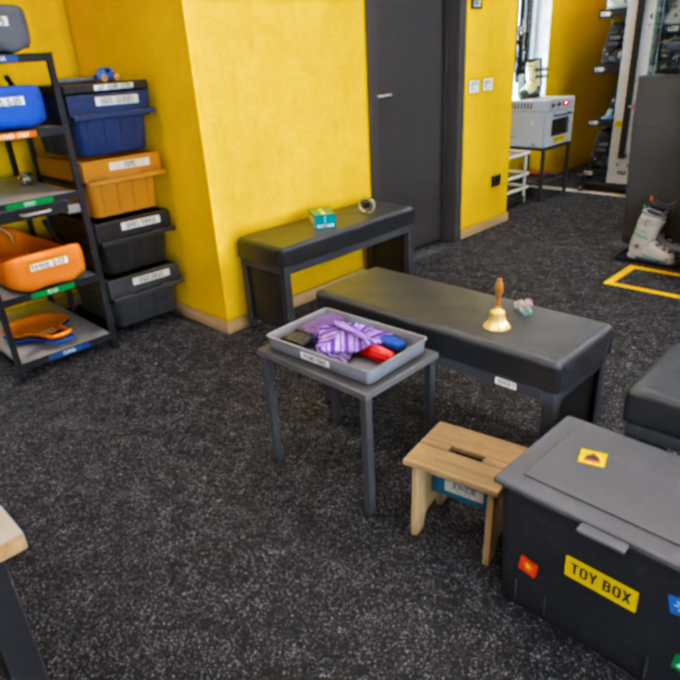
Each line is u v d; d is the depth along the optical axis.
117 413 2.563
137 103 2.905
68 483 2.149
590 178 5.874
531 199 5.579
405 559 1.740
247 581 1.700
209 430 2.405
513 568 1.537
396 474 2.090
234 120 2.932
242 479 2.113
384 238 3.376
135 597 1.672
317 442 2.288
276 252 2.889
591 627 1.419
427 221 4.405
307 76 3.173
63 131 2.697
